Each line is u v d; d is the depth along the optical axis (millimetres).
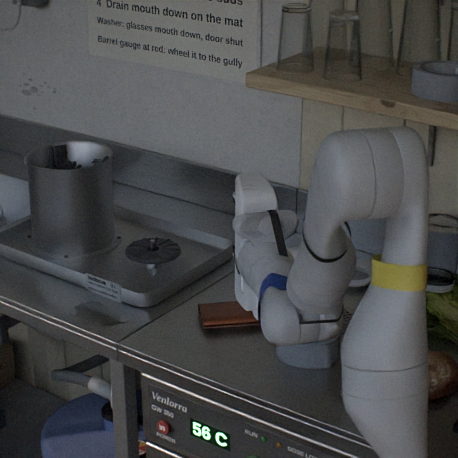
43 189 2060
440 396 1623
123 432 1902
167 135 2380
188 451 1787
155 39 2298
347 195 993
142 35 2316
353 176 987
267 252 1393
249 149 2252
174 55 2281
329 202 1016
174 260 2093
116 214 2297
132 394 1883
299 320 1263
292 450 1636
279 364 1735
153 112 2382
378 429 1044
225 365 1732
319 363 1715
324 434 1580
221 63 2211
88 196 2069
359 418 1052
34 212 2107
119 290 1928
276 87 1825
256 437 1675
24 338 2975
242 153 2268
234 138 2267
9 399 2898
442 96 1691
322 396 1643
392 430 1040
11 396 2913
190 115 2320
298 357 1716
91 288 1974
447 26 1881
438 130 1967
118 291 1931
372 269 1060
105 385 2275
